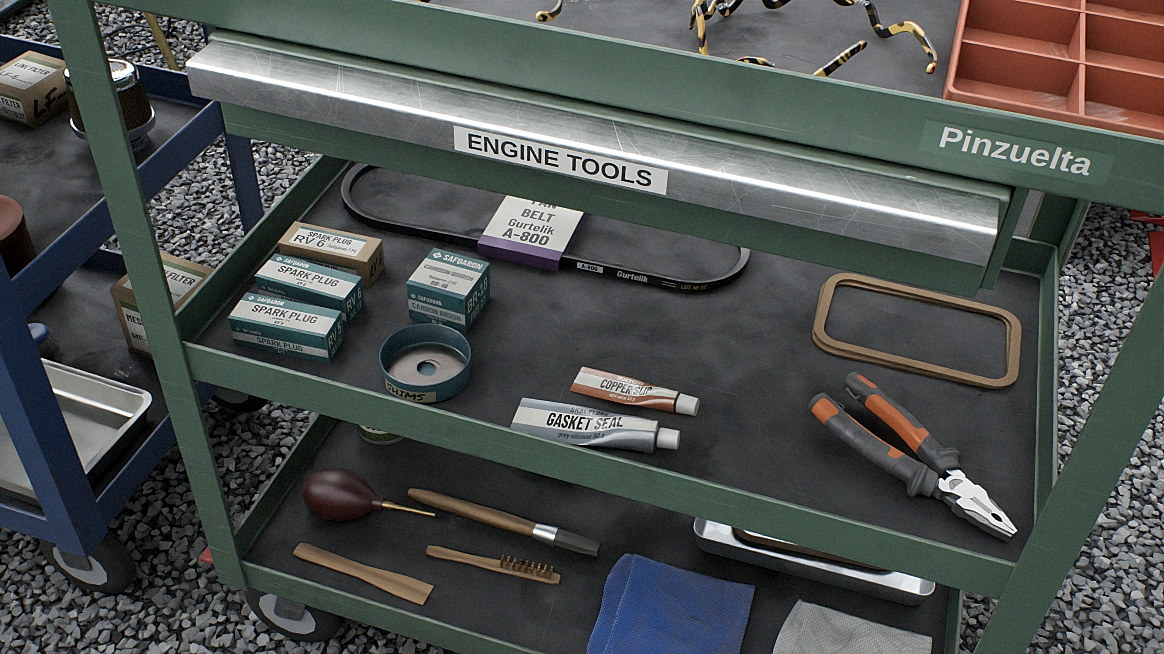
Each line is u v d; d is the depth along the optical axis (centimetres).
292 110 70.9
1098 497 75.1
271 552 123.0
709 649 115.2
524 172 72.6
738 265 112.2
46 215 115.6
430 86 70.2
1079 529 77.4
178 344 96.0
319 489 123.3
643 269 112.6
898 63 72.6
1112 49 73.9
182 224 192.3
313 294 103.2
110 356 144.8
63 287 154.5
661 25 75.4
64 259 107.8
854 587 120.8
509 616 118.0
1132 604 141.6
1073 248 196.9
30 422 108.0
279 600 125.9
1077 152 60.8
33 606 135.5
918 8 78.7
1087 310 183.6
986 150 62.3
